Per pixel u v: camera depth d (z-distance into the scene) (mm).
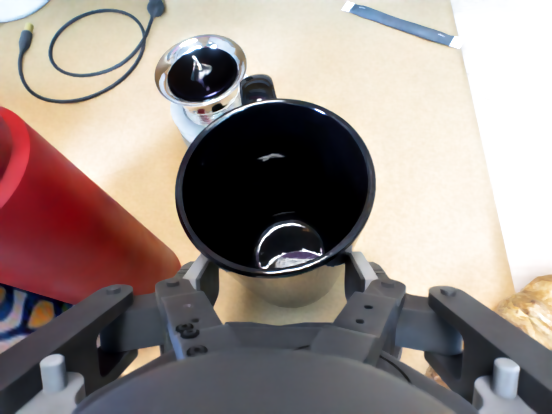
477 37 321
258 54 338
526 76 299
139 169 299
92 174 302
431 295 122
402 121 293
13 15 382
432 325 121
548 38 312
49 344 95
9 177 116
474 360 101
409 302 128
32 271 141
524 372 83
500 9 331
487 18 328
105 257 167
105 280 176
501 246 245
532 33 316
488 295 233
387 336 107
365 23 340
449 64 311
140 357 239
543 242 243
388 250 251
